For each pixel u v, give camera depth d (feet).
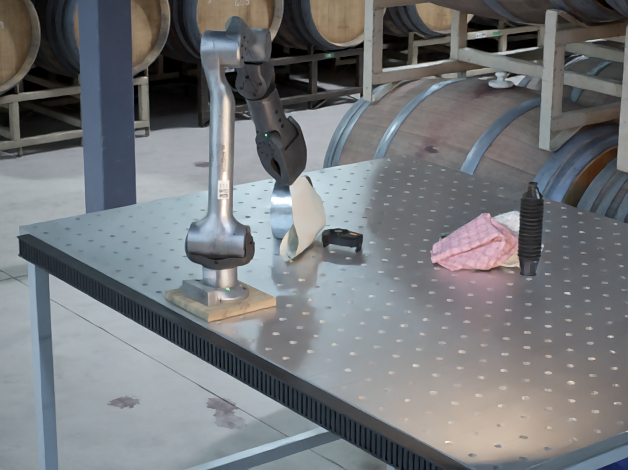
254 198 11.270
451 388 7.862
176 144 25.119
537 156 12.952
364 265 9.817
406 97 14.413
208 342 8.541
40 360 10.757
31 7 23.375
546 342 8.502
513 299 9.184
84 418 14.579
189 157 24.294
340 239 9.996
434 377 8.002
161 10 25.037
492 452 7.131
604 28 12.883
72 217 10.761
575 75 13.969
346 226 10.606
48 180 22.891
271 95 9.631
